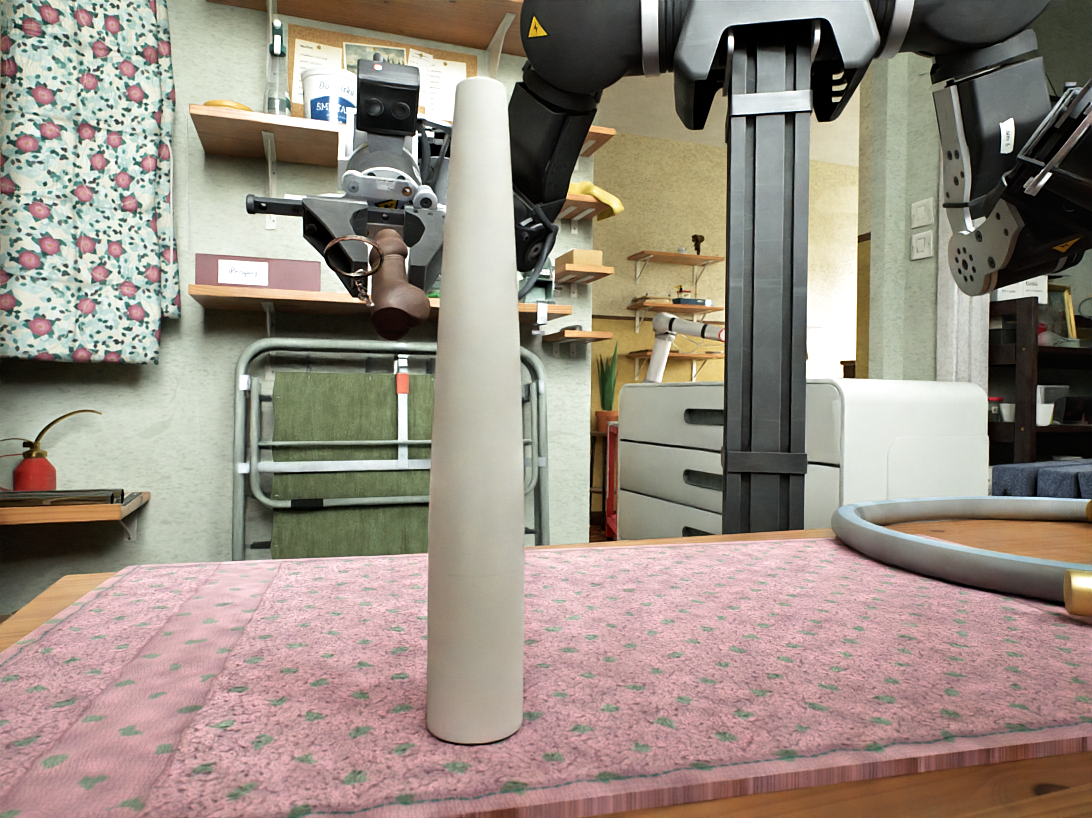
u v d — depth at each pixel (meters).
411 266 0.424
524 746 0.167
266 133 1.460
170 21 1.567
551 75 0.616
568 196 1.699
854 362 3.567
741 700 0.194
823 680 0.208
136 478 1.558
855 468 1.253
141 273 1.434
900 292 2.253
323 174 1.677
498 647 0.168
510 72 1.823
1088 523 0.510
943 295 2.102
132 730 0.173
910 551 0.336
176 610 0.269
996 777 0.163
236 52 1.612
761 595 0.298
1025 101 0.552
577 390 1.896
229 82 1.608
